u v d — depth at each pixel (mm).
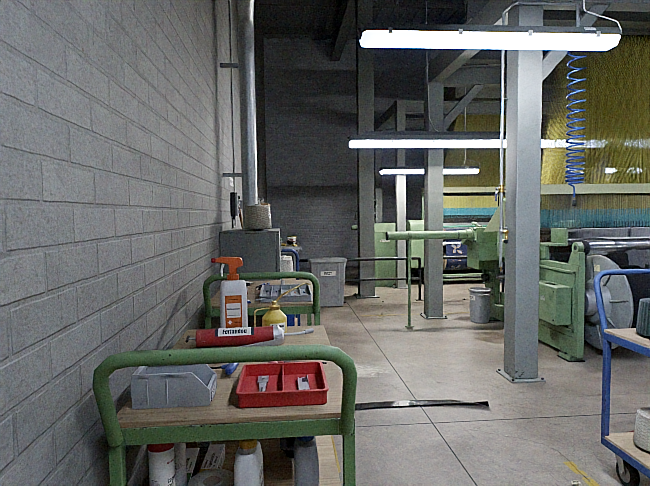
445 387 3400
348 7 7995
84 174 949
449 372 3716
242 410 1006
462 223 8653
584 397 3185
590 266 4114
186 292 1901
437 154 5487
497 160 8654
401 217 7774
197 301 2133
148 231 1387
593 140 4941
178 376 1022
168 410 1011
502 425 2786
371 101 6871
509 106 3499
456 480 2222
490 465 2349
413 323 5368
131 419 969
